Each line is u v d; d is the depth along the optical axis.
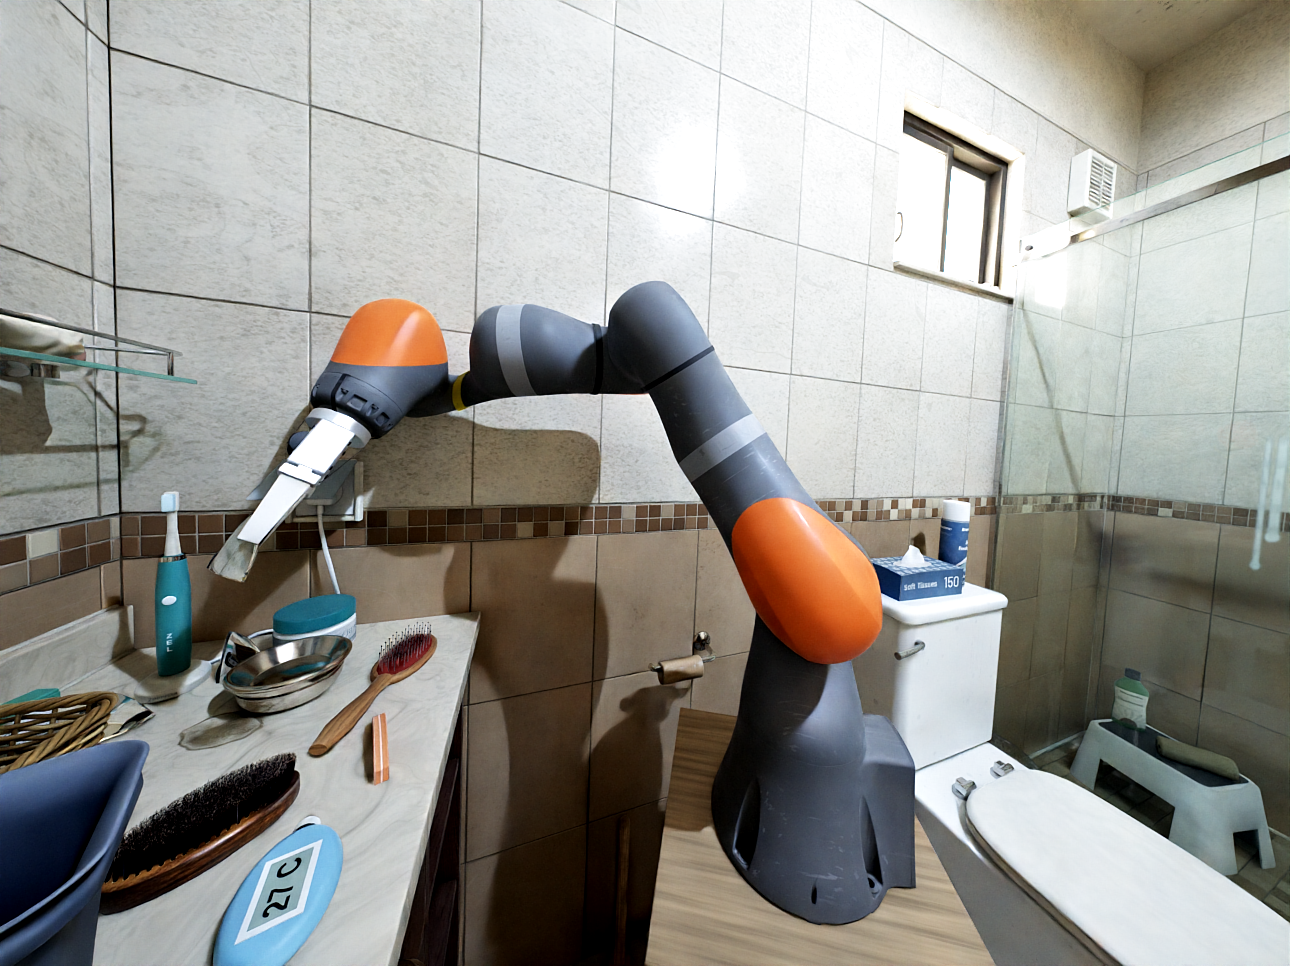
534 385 0.537
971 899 0.772
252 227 0.581
